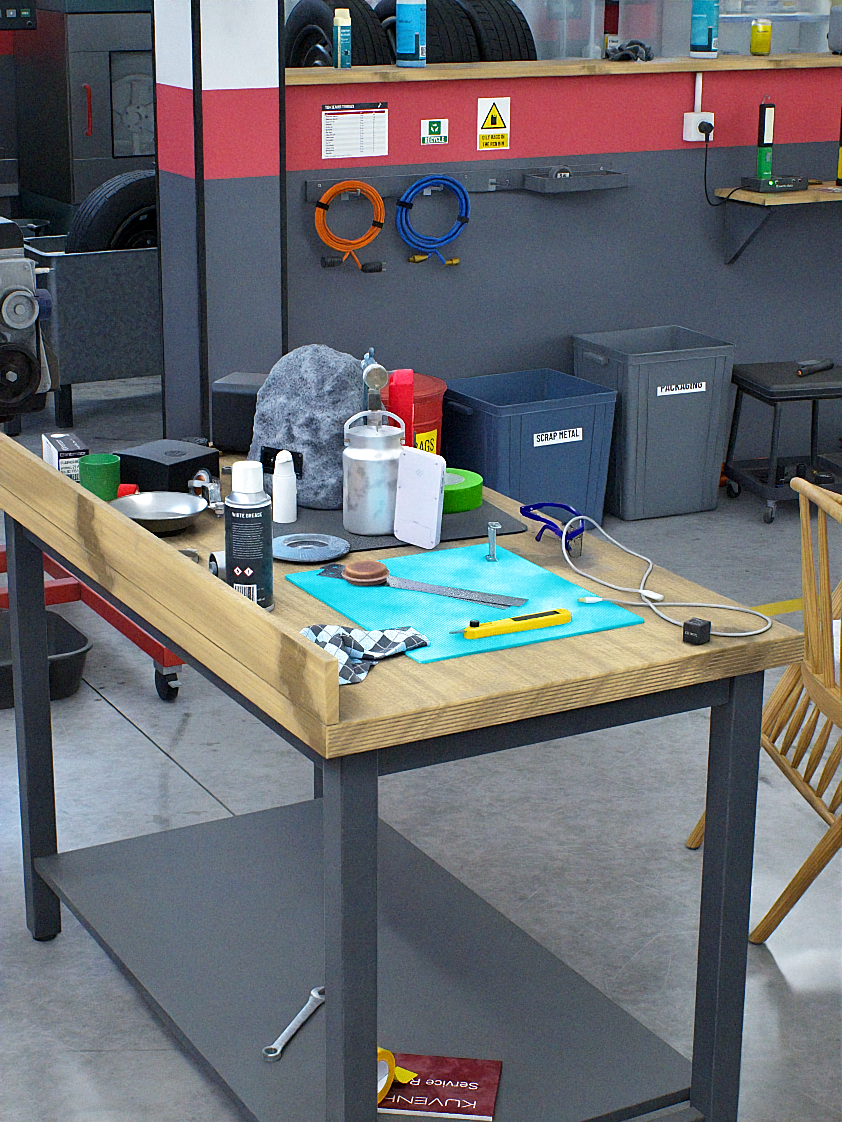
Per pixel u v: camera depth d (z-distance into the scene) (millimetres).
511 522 3192
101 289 7290
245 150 5690
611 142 6354
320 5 7595
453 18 7720
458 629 2713
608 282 6484
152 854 3659
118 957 3300
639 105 6368
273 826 3775
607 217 6419
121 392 7934
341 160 5928
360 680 2536
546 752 4559
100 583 3022
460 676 2557
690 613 2794
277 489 3165
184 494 3202
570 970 3268
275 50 5656
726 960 2839
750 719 2743
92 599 5138
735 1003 2869
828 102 6718
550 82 6194
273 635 2494
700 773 4454
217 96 5609
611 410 6111
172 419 6051
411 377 3364
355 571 2881
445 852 4070
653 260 6545
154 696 4866
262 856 3655
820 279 6894
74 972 3597
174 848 3683
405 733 2455
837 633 3956
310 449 3234
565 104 6240
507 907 3846
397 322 6155
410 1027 3097
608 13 12163
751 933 3754
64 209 10128
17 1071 3287
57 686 4820
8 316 4556
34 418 7519
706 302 6689
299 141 5849
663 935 3745
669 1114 2916
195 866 3614
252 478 2731
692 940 3727
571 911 3833
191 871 3595
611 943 3714
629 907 3850
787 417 6980
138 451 3366
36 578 3508
